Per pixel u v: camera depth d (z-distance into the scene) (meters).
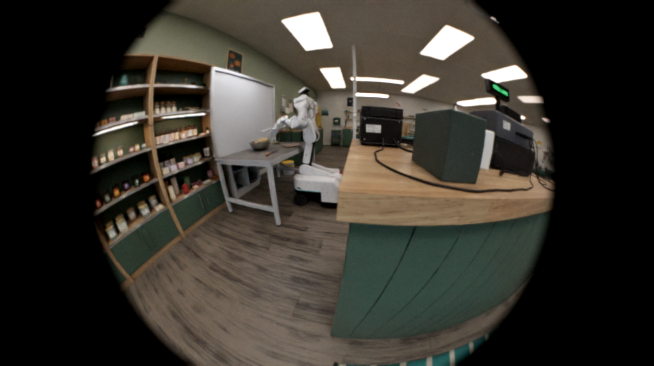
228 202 1.554
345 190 0.149
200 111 1.173
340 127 6.910
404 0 0.690
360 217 0.153
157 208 0.771
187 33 0.692
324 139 7.286
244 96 1.651
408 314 0.263
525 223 0.097
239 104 1.599
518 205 0.087
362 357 0.328
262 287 0.768
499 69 0.884
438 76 2.688
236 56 1.686
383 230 0.180
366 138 0.471
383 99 5.979
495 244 0.138
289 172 2.982
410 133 5.516
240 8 0.831
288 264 0.992
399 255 0.189
